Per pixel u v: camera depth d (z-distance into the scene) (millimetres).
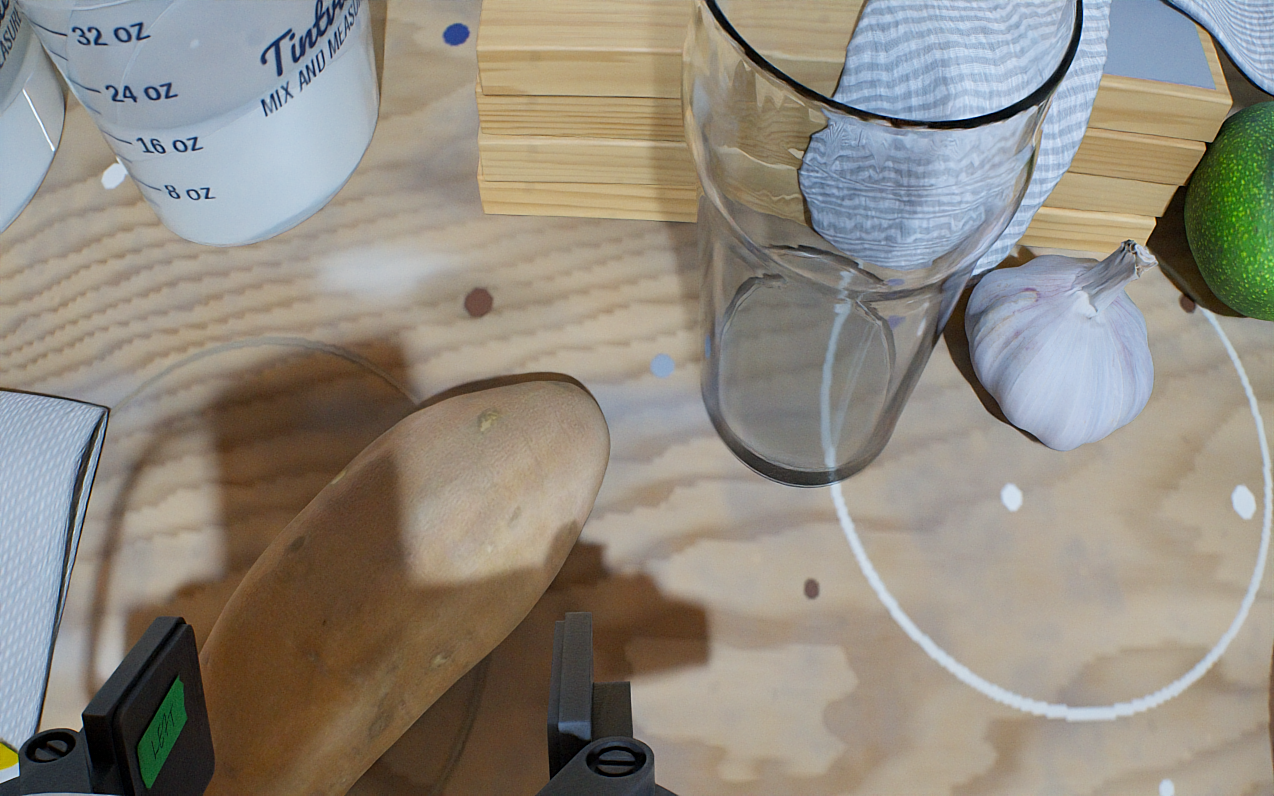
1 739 273
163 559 305
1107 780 278
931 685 291
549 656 295
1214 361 337
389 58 390
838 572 305
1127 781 278
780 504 314
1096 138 309
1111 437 324
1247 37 320
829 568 306
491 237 354
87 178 368
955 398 330
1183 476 318
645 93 307
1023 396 295
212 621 297
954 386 332
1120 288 275
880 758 282
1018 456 321
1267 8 329
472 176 365
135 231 357
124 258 352
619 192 346
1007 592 303
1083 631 297
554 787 149
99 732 158
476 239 354
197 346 336
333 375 332
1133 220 339
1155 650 294
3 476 297
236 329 339
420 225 356
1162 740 282
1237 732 282
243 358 334
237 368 333
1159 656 293
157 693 176
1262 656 292
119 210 361
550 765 164
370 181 365
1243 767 277
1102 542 309
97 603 298
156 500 313
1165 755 280
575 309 342
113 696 164
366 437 323
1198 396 331
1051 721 286
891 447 322
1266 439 324
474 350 336
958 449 322
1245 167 289
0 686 279
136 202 362
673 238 354
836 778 280
